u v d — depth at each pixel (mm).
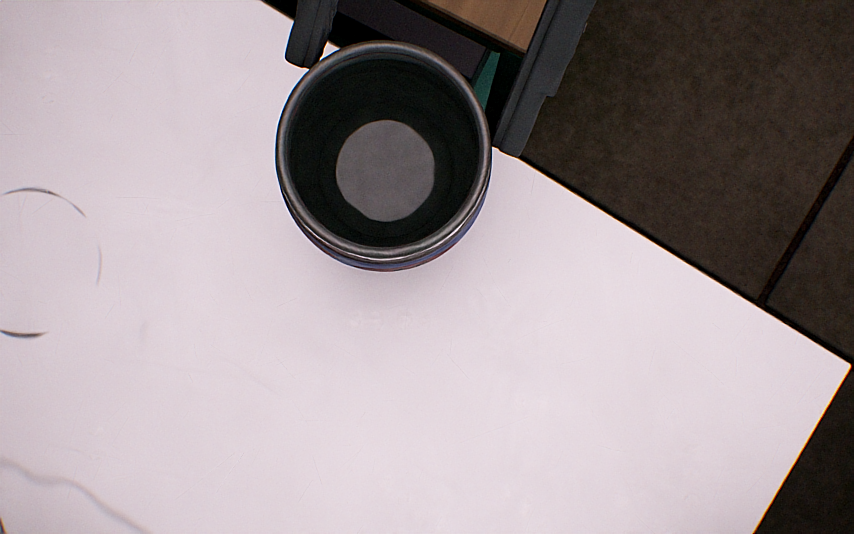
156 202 781
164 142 783
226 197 781
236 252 779
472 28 892
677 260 780
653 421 774
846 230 1645
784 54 1657
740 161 1649
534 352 777
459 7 889
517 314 778
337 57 582
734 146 1650
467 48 1402
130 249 779
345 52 582
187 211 781
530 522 771
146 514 771
